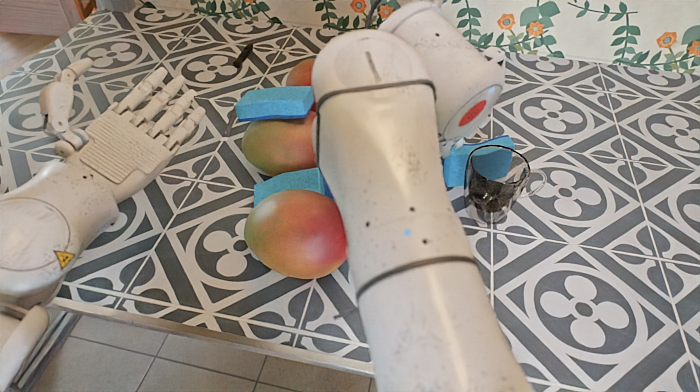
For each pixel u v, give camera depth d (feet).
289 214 1.880
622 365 1.803
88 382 4.238
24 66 3.201
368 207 1.002
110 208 1.394
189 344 4.516
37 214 1.196
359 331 1.876
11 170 2.479
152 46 3.434
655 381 1.762
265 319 1.904
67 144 1.441
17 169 2.486
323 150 1.156
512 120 2.900
